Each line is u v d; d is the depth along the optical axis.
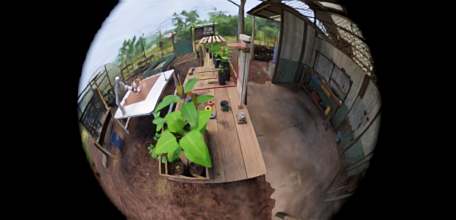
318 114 1.969
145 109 1.076
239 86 1.071
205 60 2.615
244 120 0.852
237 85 1.161
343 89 0.982
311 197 0.508
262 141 1.585
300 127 1.731
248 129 0.844
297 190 0.794
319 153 1.191
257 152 0.694
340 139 0.996
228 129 0.844
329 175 0.651
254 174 0.568
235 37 11.353
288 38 1.768
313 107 2.167
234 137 0.791
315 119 1.853
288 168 1.169
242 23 1.510
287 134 1.646
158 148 0.287
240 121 0.878
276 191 0.908
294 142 1.507
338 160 0.767
